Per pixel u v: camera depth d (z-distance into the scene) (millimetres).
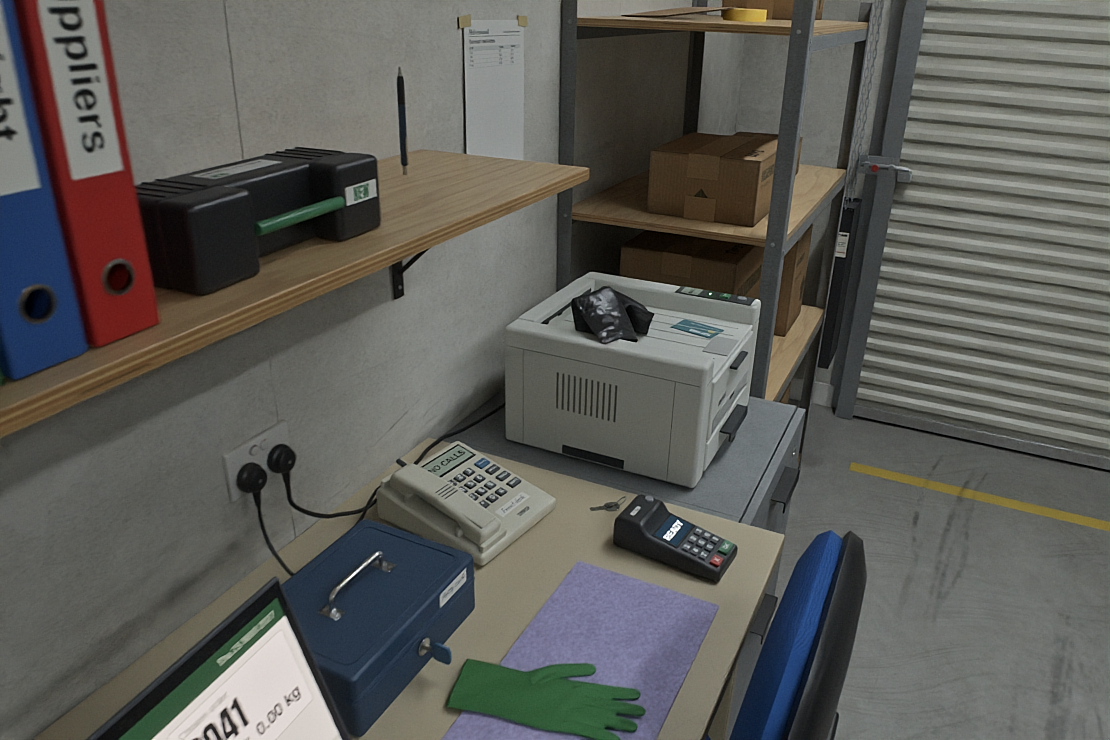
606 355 1377
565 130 1747
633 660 1014
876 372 3141
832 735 900
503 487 1307
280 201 776
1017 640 2102
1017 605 2228
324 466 1269
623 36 1964
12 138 486
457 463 1336
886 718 1867
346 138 1162
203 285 667
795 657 763
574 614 1089
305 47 1054
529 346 1439
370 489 1357
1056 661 2033
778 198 1604
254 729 742
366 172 833
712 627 1076
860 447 3017
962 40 2606
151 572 999
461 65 1380
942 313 2952
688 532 1210
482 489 1287
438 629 1013
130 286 583
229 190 684
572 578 1157
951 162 2743
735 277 1784
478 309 1603
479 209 960
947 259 2868
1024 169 2653
